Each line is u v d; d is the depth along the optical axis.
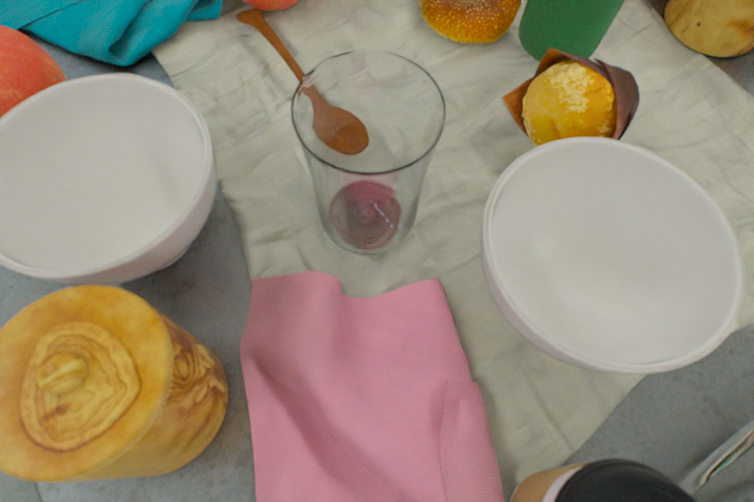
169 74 0.403
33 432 0.193
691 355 0.229
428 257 0.337
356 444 0.255
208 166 0.271
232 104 0.391
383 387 0.279
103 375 0.203
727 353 0.312
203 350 0.270
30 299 0.321
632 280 0.303
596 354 0.271
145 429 0.198
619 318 0.294
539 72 0.349
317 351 0.273
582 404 0.296
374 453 0.252
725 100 0.400
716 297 0.256
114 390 0.200
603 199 0.309
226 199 0.354
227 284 0.327
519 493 0.249
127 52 0.407
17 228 0.287
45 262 0.282
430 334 0.301
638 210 0.301
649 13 0.442
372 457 0.252
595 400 0.297
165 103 0.307
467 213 0.352
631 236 0.307
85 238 0.316
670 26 0.429
